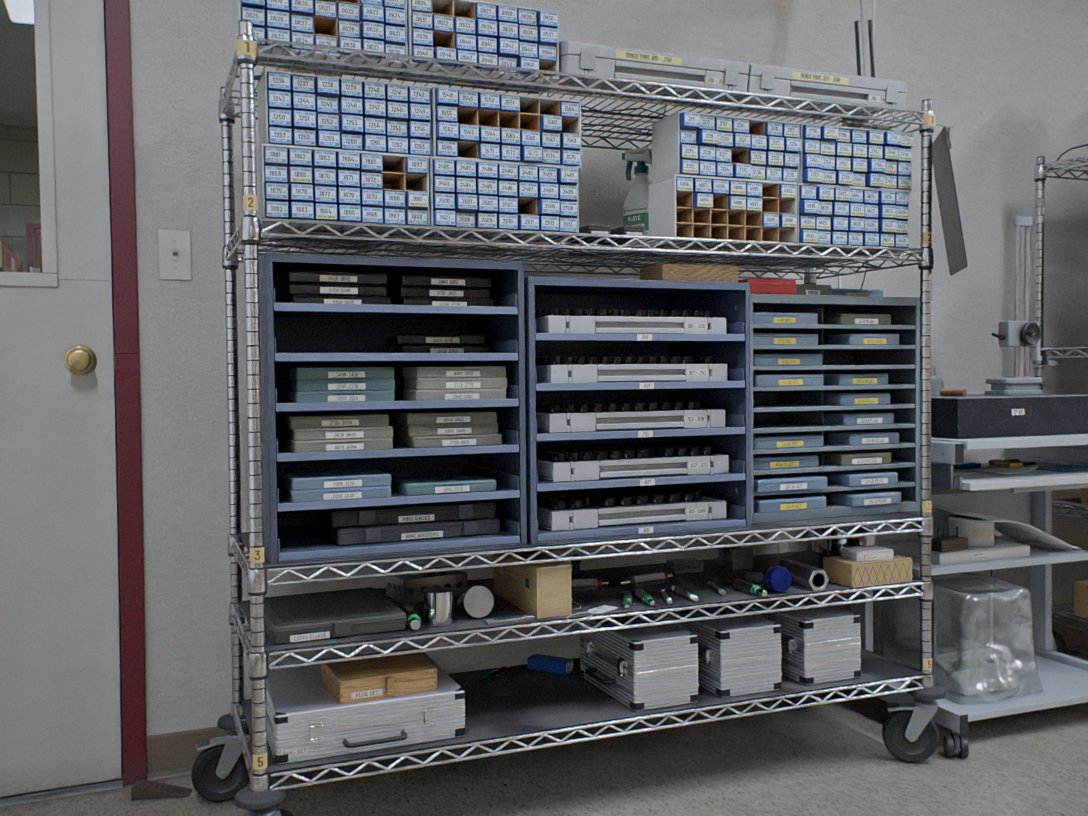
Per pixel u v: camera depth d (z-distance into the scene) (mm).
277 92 1819
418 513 1986
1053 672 2793
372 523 1946
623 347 2478
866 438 2403
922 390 2350
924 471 2352
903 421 2495
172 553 2332
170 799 2219
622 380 2127
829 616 2316
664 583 2351
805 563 2583
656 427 2163
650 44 2755
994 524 2882
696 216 2205
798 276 2953
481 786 2263
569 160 2024
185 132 2321
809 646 2280
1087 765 2367
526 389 2024
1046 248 3305
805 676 2281
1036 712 2730
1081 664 2828
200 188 2335
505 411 2105
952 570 2584
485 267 1966
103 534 2277
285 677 2073
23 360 2210
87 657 2272
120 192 2262
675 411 2181
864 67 2549
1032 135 3270
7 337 2198
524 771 2346
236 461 2192
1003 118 3224
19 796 2238
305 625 1863
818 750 2462
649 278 2217
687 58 2108
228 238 2175
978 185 3193
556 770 2350
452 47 1968
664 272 2163
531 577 2045
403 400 2066
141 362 2298
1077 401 2588
